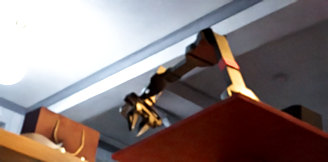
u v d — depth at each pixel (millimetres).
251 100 757
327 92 4362
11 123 5252
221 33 3402
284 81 4202
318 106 4618
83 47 4120
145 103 1474
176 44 3773
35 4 3648
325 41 3677
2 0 3647
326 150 891
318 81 4209
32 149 1031
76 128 1660
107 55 4195
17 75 3639
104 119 5429
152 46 3958
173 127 878
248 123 822
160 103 4549
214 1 3395
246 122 820
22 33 4025
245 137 877
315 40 3679
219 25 3460
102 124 5562
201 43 1279
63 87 4830
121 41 3975
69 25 3848
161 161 1039
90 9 3631
